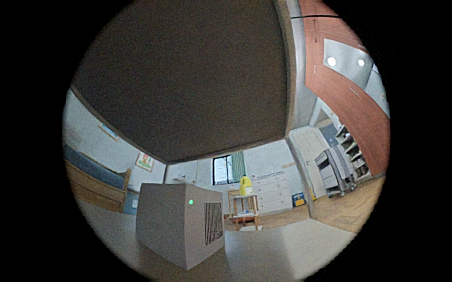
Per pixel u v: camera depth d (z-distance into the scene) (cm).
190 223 19.1
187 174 297.0
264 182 204.9
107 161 91.9
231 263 13.1
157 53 24.3
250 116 54.4
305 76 151.8
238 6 14.5
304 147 235.4
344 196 63.1
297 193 184.7
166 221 18.8
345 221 20.9
